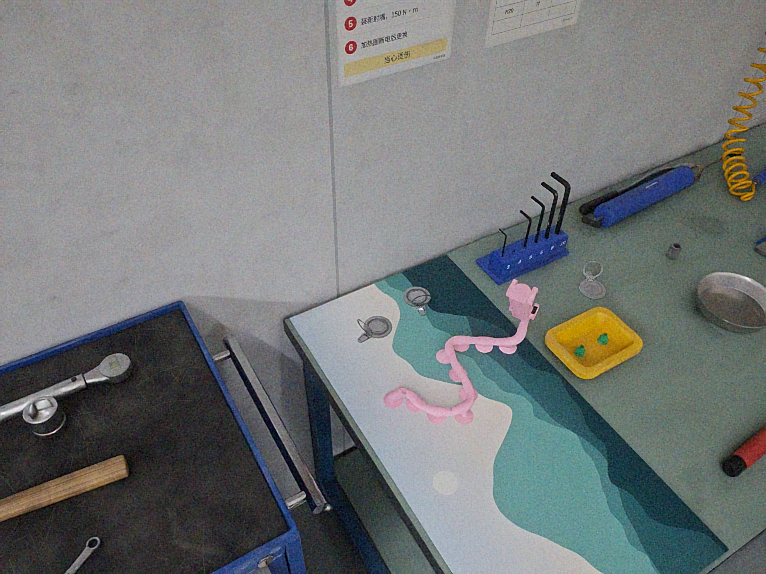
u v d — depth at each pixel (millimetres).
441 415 1074
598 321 1238
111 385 955
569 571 916
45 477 851
